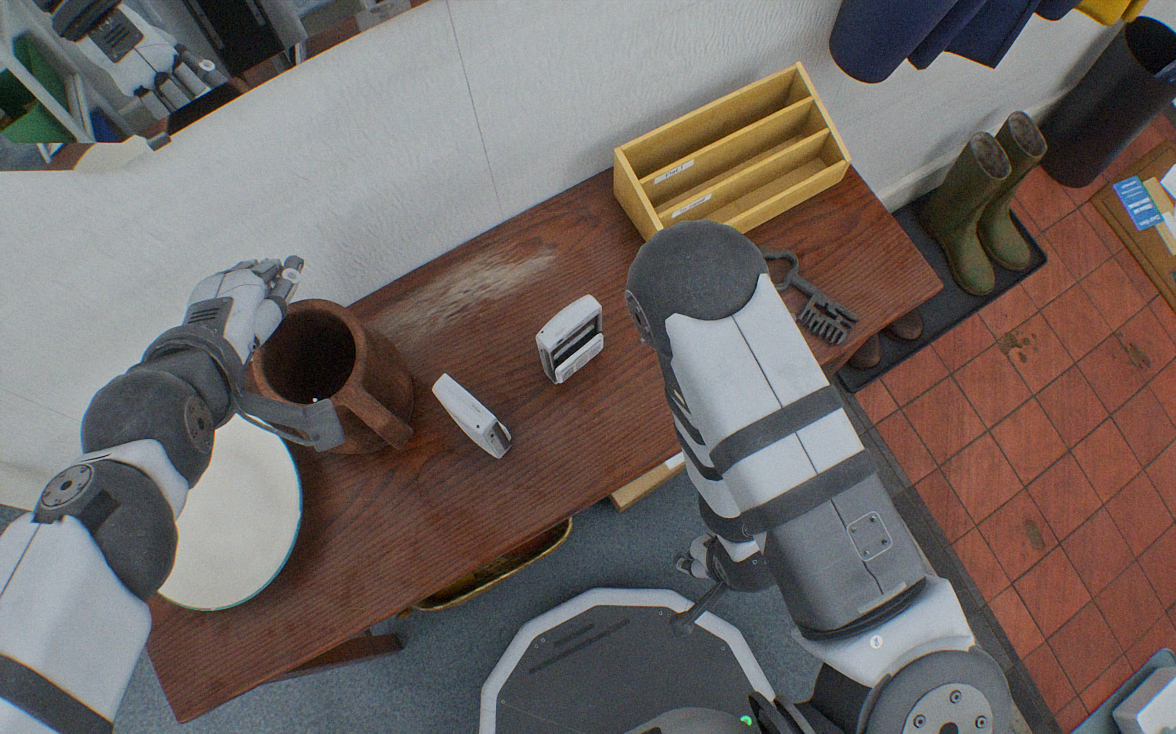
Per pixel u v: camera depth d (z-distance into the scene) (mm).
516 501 790
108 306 621
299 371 757
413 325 851
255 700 1460
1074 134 1686
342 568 767
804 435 430
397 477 798
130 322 659
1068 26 1350
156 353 407
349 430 704
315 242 729
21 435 691
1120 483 1591
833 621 402
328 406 419
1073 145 1709
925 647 399
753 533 459
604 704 1245
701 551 794
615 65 744
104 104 431
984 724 381
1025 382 1674
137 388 341
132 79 429
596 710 1241
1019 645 1483
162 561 300
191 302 470
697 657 1269
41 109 401
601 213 894
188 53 440
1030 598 1515
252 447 795
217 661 733
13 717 210
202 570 754
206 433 366
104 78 415
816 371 442
